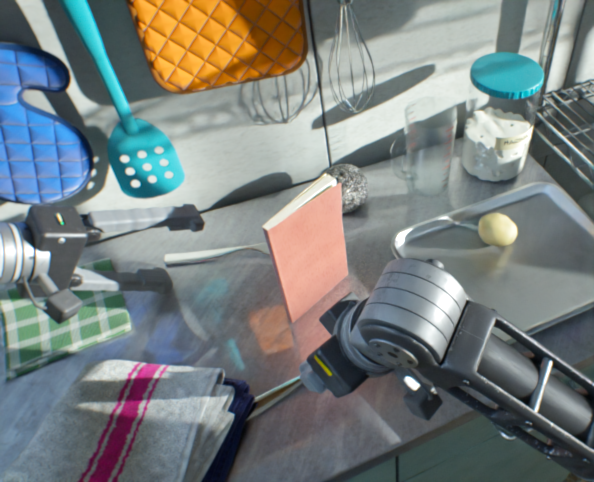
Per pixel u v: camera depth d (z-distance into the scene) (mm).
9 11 607
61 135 657
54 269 614
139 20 617
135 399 615
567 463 464
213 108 779
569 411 440
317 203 650
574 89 1041
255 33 680
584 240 845
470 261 814
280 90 805
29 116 632
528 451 977
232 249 812
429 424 654
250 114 810
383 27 809
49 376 687
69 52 654
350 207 859
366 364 461
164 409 607
